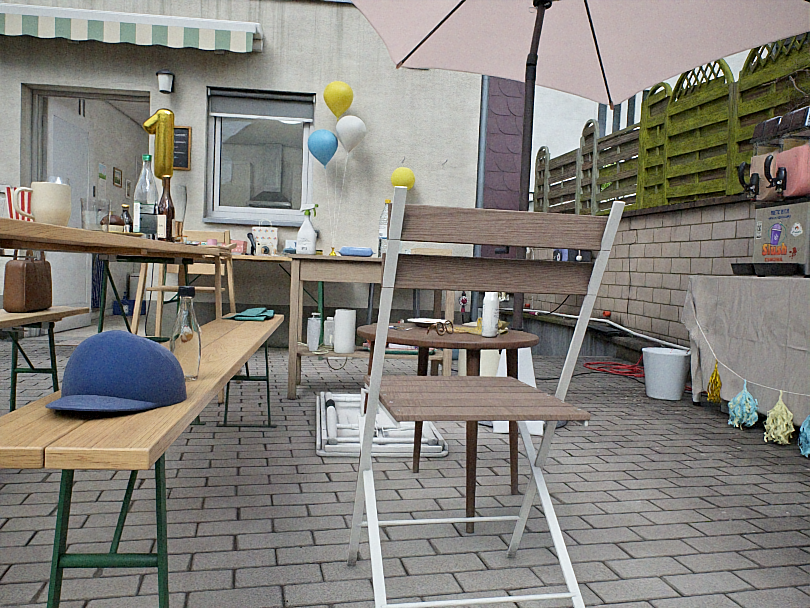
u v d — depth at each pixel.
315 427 2.780
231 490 1.967
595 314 6.954
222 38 4.998
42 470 2.076
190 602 1.312
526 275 1.197
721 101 4.972
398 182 5.245
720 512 1.956
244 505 1.850
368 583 1.423
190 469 2.149
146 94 5.320
